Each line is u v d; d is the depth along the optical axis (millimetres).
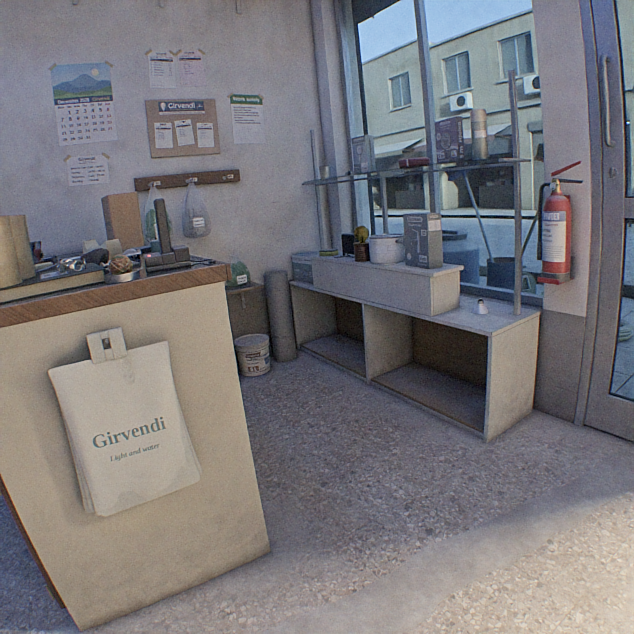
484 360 1890
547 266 1442
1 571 1016
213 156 2308
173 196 2225
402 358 2274
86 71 1856
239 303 2546
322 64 2492
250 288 2370
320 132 2658
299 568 1066
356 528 1202
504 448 1501
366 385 2177
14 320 708
